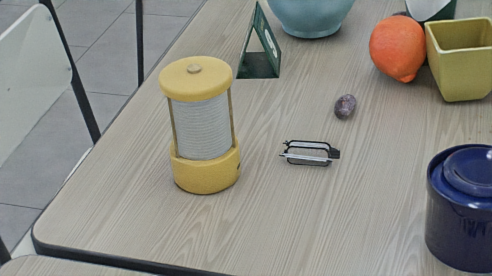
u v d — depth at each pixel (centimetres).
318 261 80.3
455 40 104.6
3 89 124.1
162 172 95.1
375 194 88.5
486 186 73.2
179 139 88.3
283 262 80.5
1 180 223.5
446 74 98.6
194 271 80.6
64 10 317.7
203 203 89.5
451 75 98.7
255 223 85.9
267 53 109.5
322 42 119.7
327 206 87.4
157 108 107.4
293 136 99.3
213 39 123.3
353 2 118.7
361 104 104.3
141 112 106.9
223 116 87.0
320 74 111.7
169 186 92.6
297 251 81.7
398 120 100.5
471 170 76.1
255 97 107.8
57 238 86.4
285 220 86.0
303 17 116.0
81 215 89.4
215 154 88.7
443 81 99.3
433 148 94.9
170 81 84.7
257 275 79.3
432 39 99.5
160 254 82.9
